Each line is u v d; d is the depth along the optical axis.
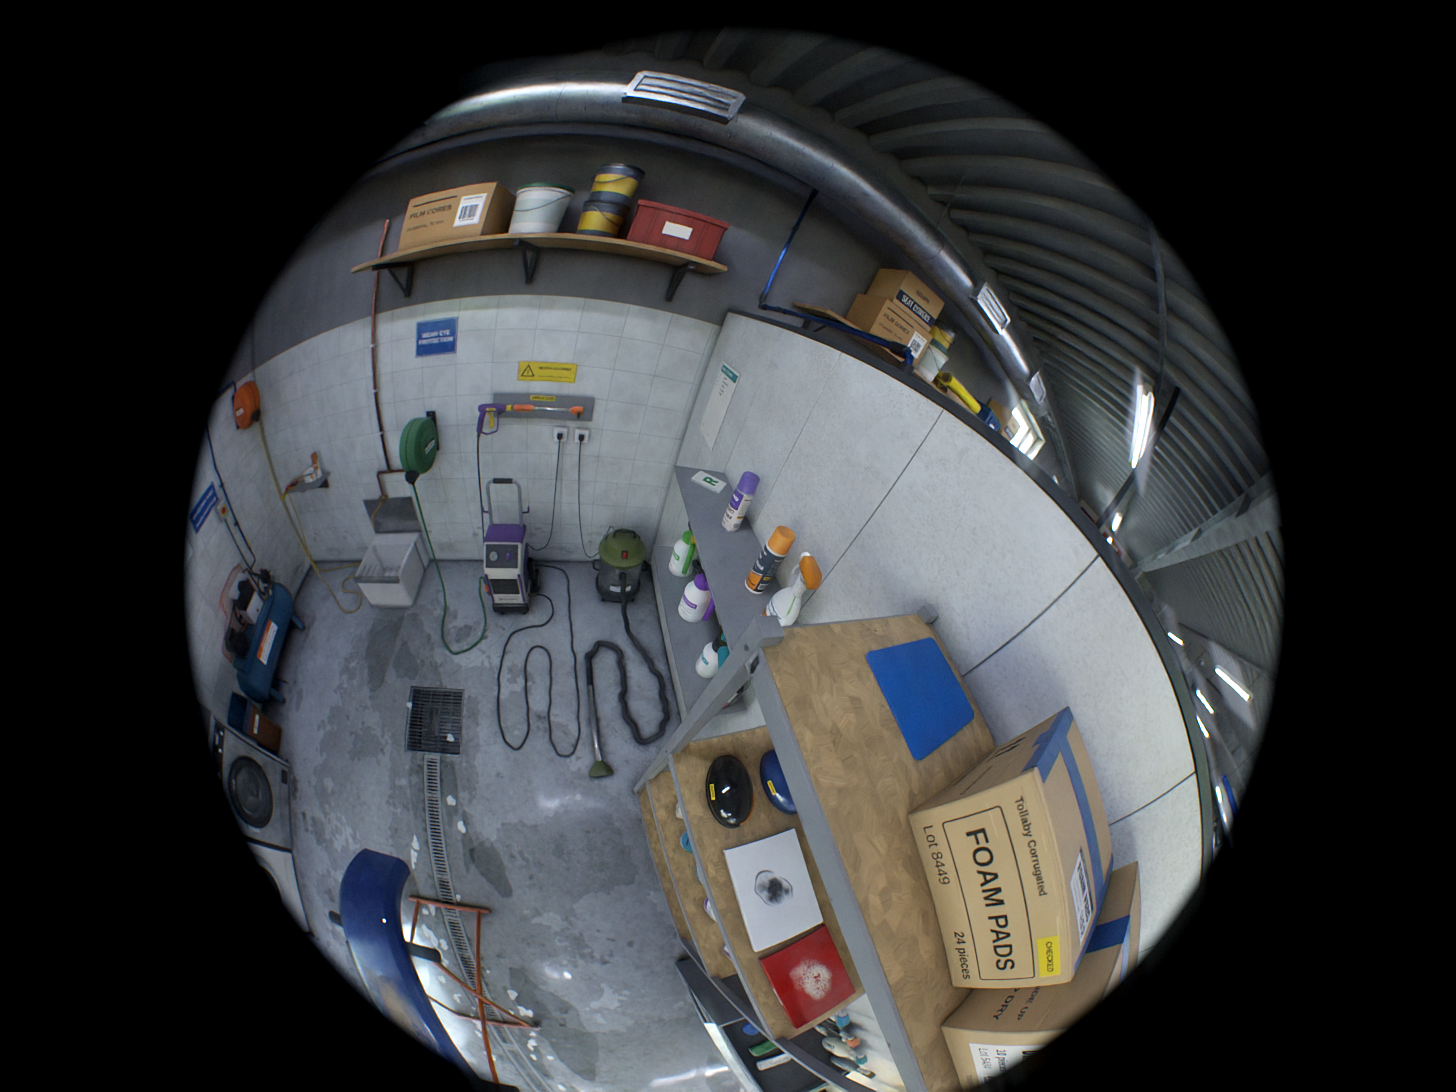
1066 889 0.068
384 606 1.432
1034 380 1.380
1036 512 0.343
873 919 0.168
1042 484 0.324
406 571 1.480
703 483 1.242
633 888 1.153
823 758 0.283
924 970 0.116
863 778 0.279
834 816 0.242
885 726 0.335
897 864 0.215
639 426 1.830
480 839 0.971
